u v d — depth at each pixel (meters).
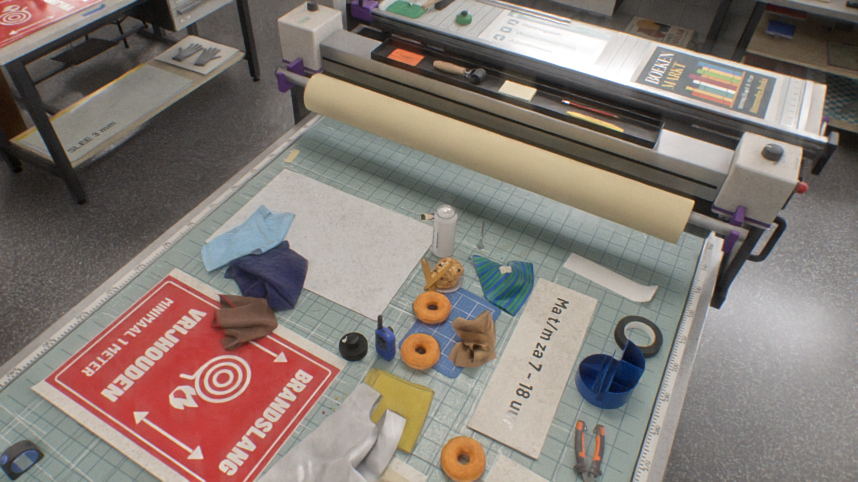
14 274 2.878
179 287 1.712
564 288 1.756
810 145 2.250
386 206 1.973
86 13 2.807
